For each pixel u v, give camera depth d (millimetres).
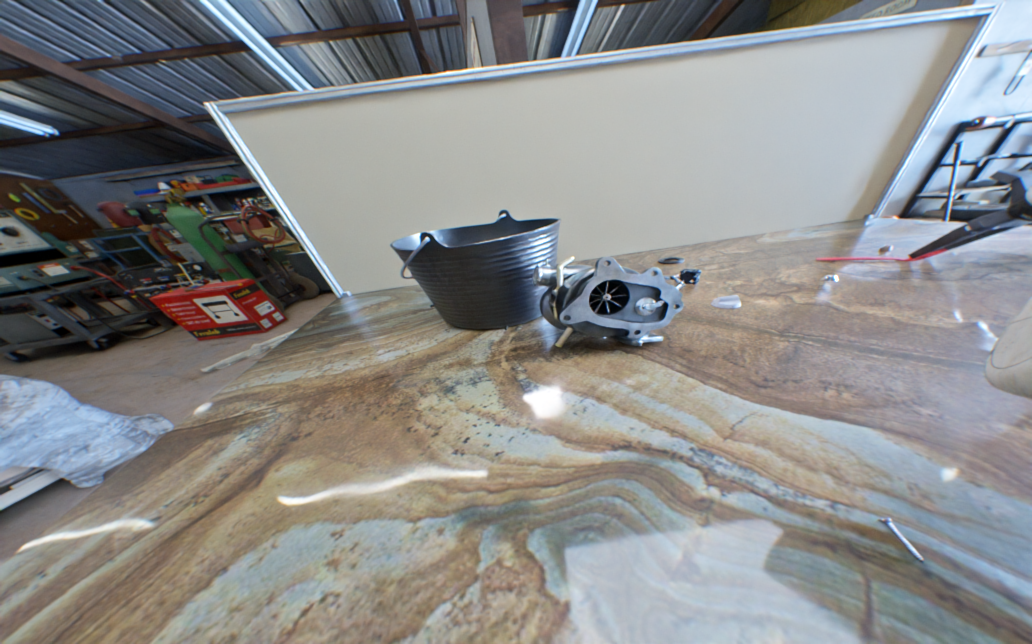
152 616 232
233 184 5489
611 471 295
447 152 813
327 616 218
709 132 860
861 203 1060
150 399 1849
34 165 5104
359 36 3328
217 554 270
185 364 2275
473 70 702
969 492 238
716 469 283
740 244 993
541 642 191
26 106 3732
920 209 3461
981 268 601
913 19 741
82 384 2181
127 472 380
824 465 273
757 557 217
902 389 343
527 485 293
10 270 2418
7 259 2427
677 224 1026
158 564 268
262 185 794
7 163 4898
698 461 293
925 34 777
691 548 228
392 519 279
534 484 293
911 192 3311
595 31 3875
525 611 206
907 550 210
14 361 2795
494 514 271
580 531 249
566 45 3837
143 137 4736
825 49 771
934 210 3336
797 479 265
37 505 1185
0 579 274
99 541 297
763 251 890
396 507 289
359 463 345
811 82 813
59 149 4755
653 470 290
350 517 286
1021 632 170
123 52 3173
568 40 3750
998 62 2623
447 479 311
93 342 2763
